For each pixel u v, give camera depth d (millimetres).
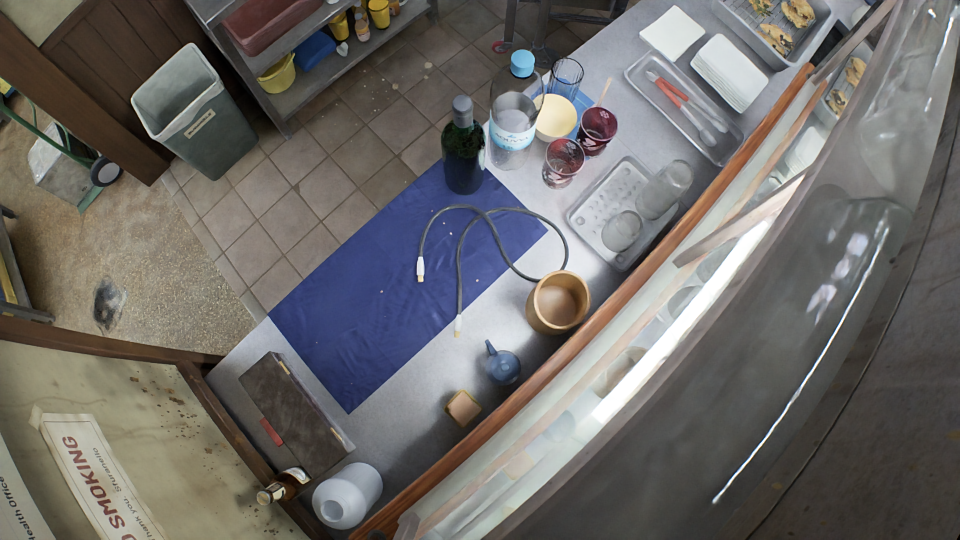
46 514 314
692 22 1118
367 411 920
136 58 1525
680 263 724
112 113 1612
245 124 1934
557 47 2206
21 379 416
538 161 1036
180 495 575
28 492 307
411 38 2224
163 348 850
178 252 1990
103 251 1995
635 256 975
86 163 1887
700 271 550
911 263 114
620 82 1083
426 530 532
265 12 1587
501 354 864
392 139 2097
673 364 318
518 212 1009
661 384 311
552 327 835
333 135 2107
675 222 1003
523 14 2255
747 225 509
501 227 1002
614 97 1073
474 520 422
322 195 2042
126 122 1710
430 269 983
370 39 2041
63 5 1087
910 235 124
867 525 63
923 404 72
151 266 1976
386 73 2178
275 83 1895
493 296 971
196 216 2028
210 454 748
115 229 2020
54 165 1745
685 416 284
